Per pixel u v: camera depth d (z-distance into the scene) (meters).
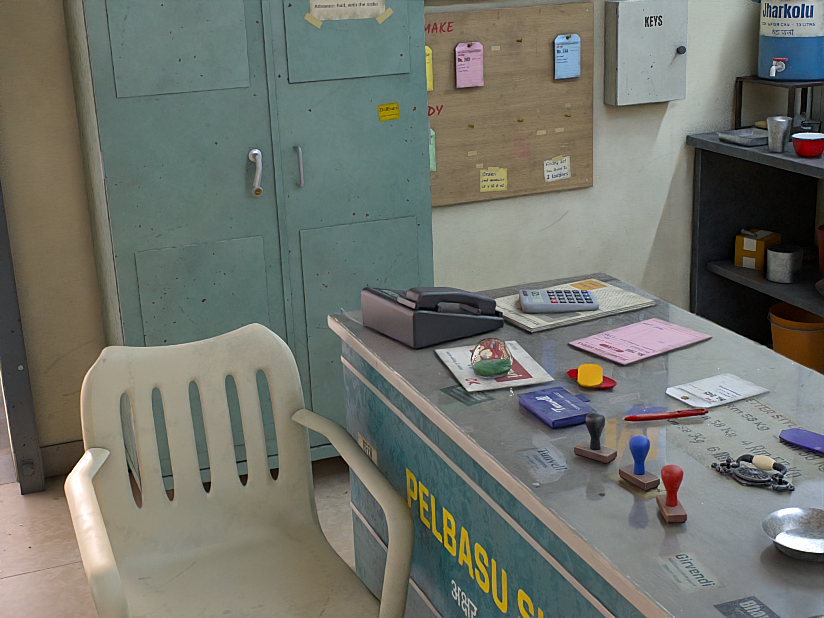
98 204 3.278
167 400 2.310
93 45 2.967
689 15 4.148
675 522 1.488
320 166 3.268
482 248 4.090
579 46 3.987
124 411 3.441
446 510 1.959
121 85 3.014
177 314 3.225
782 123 3.836
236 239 3.231
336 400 3.469
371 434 2.287
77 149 3.509
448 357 2.090
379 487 2.111
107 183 3.068
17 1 3.344
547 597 1.636
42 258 3.555
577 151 4.105
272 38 3.127
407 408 2.067
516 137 4.005
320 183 3.281
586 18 3.984
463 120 3.917
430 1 3.788
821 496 1.552
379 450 2.254
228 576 2.263
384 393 2.175
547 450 1.720
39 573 3.159
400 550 2.042
